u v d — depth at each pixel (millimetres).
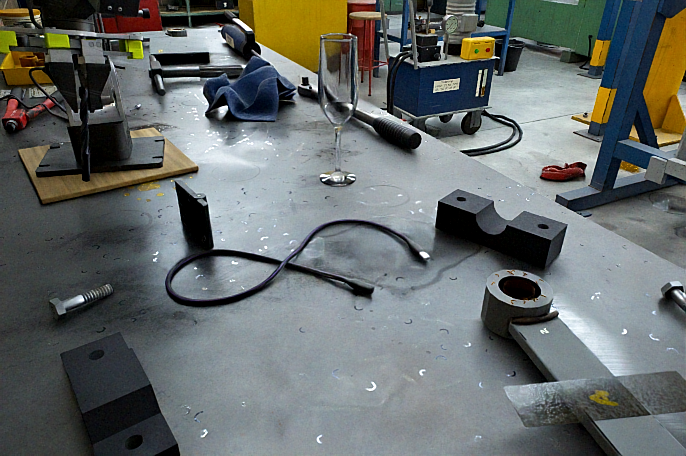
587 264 627
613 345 504
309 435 409
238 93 1131
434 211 740
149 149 880
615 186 2713
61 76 634
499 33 4928
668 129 3702
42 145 937
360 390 449
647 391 419
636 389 420
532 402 406
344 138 997
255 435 408
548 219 638
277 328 517
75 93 651
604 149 2592
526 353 469
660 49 3511
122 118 824
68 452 395
